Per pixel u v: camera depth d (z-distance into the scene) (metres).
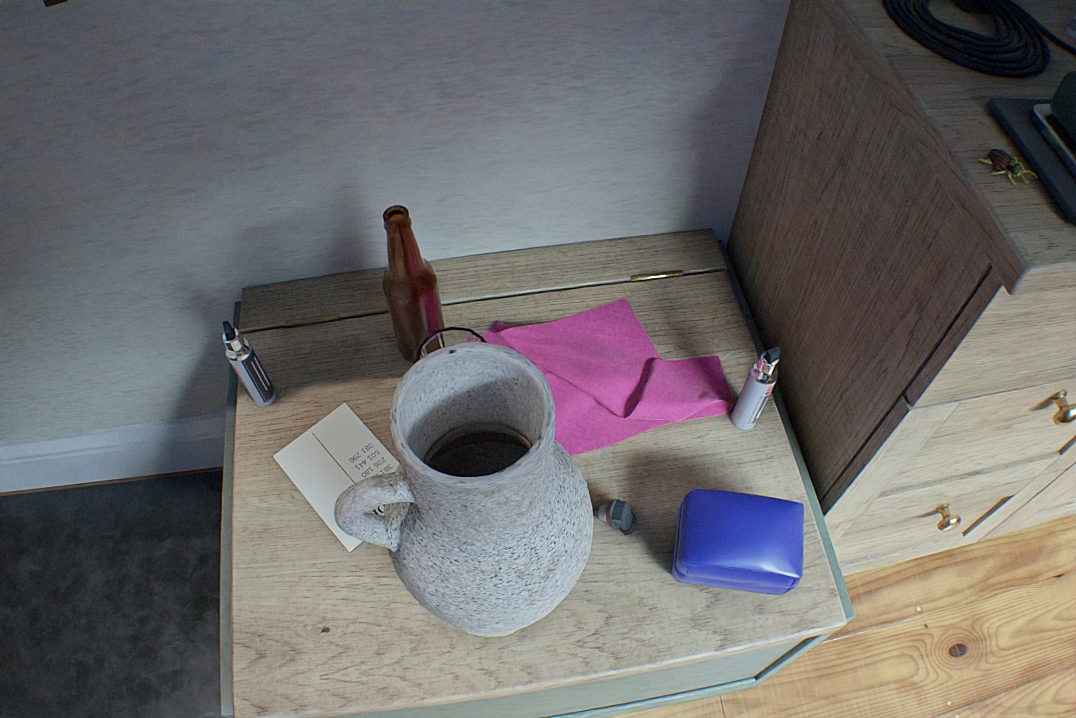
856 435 0.763
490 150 0.874
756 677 1.076
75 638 1.167
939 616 1.188
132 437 1.236
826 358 0.813
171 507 1.307
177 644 1.171
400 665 0.732
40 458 1.241
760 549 0.703
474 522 0.510
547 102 0.827
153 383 1.143
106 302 0.969
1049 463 0.891
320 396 0.902
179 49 0.685
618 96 0.834
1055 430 0.810
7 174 0.757
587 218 0.997
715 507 0.733
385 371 0.920
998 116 0.541
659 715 1.121
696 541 0.721
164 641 1.173
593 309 0.967
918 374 0.634
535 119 0.845
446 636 0.749
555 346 0.926
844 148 0.701
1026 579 1.214
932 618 1.187
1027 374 0.639
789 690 1.135
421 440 0.560
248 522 0.814
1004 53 0.592
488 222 0.975
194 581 1.232
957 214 0.540
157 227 0.878
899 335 0.655
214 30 0.677
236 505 0.825
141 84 0.708
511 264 1.009
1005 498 1.003
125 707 1.108
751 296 1.015
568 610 0.763
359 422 0.874
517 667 0.731
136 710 1.106
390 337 0.947
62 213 0.824
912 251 0.613
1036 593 1.198
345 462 0.847
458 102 0.809
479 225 0.977
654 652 0.738
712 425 0.877
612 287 0.987
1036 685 1.108
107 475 1.324
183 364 1.116
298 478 0.836
